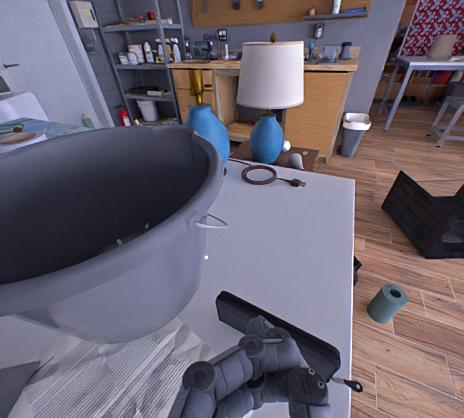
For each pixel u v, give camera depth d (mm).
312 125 2040
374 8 1839
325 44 2110
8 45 2074
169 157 406
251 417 259
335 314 350
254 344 107
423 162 2210
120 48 2907
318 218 533
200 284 401
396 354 914
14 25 2080
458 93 3250
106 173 415
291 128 2138
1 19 1996
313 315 350
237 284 398
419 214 1300
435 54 2491
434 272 1214
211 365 97
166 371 298
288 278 405
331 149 2119
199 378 91
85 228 418
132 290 216
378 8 1829
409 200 1359
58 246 375
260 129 898
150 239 170
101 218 438
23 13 2117
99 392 282
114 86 2952
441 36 2417
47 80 2408
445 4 2596
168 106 3299
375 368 879
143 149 408
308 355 254
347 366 296
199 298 379
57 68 2465
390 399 803
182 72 2257
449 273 1206
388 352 920
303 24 2089
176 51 2641
